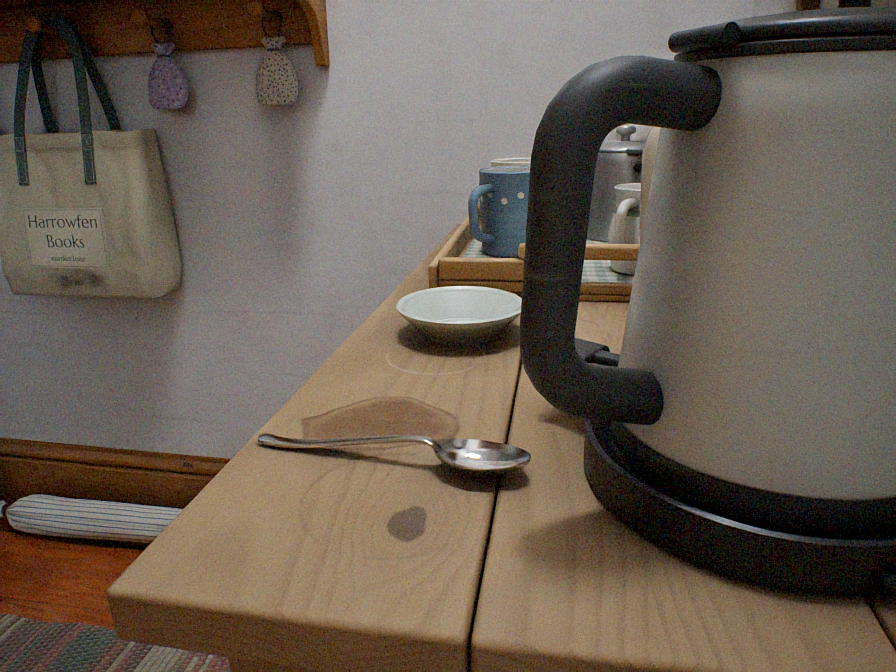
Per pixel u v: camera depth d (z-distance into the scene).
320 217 1.166
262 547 0.249
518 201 0.674
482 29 1.015
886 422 0.208
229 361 1.300
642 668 0.194
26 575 1.272
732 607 0.213
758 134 0.203
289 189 1.160
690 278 0.229
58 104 1.191
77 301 1.323
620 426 0.275
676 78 0.206
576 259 0.215
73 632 1.119
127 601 0.226
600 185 0.770
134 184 1.106
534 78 1.024
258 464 0.309
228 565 0.239
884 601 0.213
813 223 0.199
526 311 0.224
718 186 0.216
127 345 1.334
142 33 1.099
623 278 0.609
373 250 1.167
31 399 1.431
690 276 0.229
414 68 1.053
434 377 0.407
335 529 0.259
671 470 0.245
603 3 0.971
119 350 1.342
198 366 1.317
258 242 1.204
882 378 0.204
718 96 0.211
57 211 1.141
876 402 0.206
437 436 0.333
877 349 0.202
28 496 1.428
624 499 0.254
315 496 0.282
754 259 0.210
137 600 0.225
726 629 0.204
